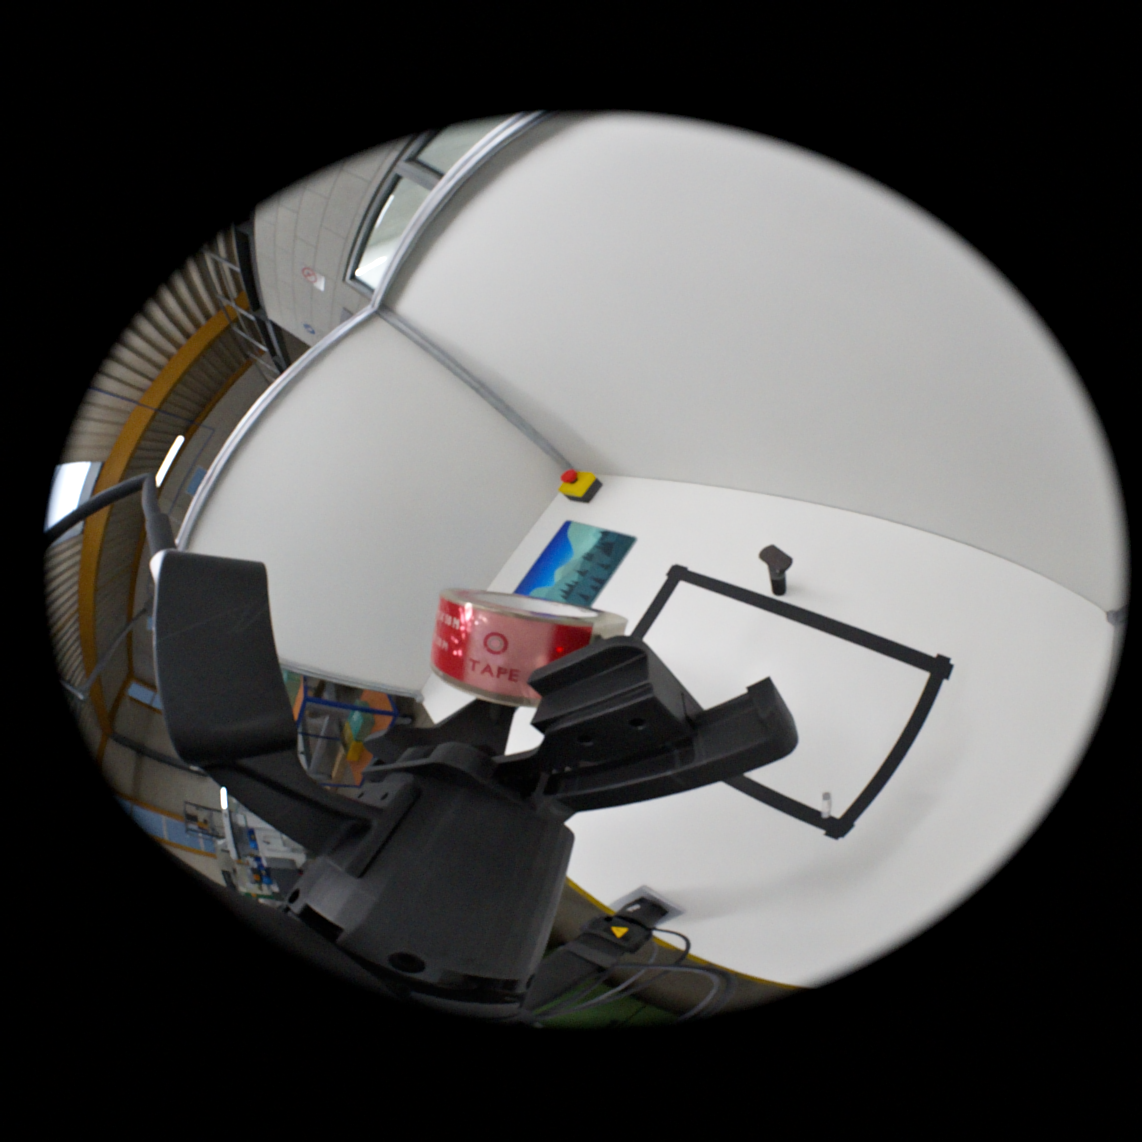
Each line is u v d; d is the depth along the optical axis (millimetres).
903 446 211
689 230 109
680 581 486
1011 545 158
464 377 501
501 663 131
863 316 114
